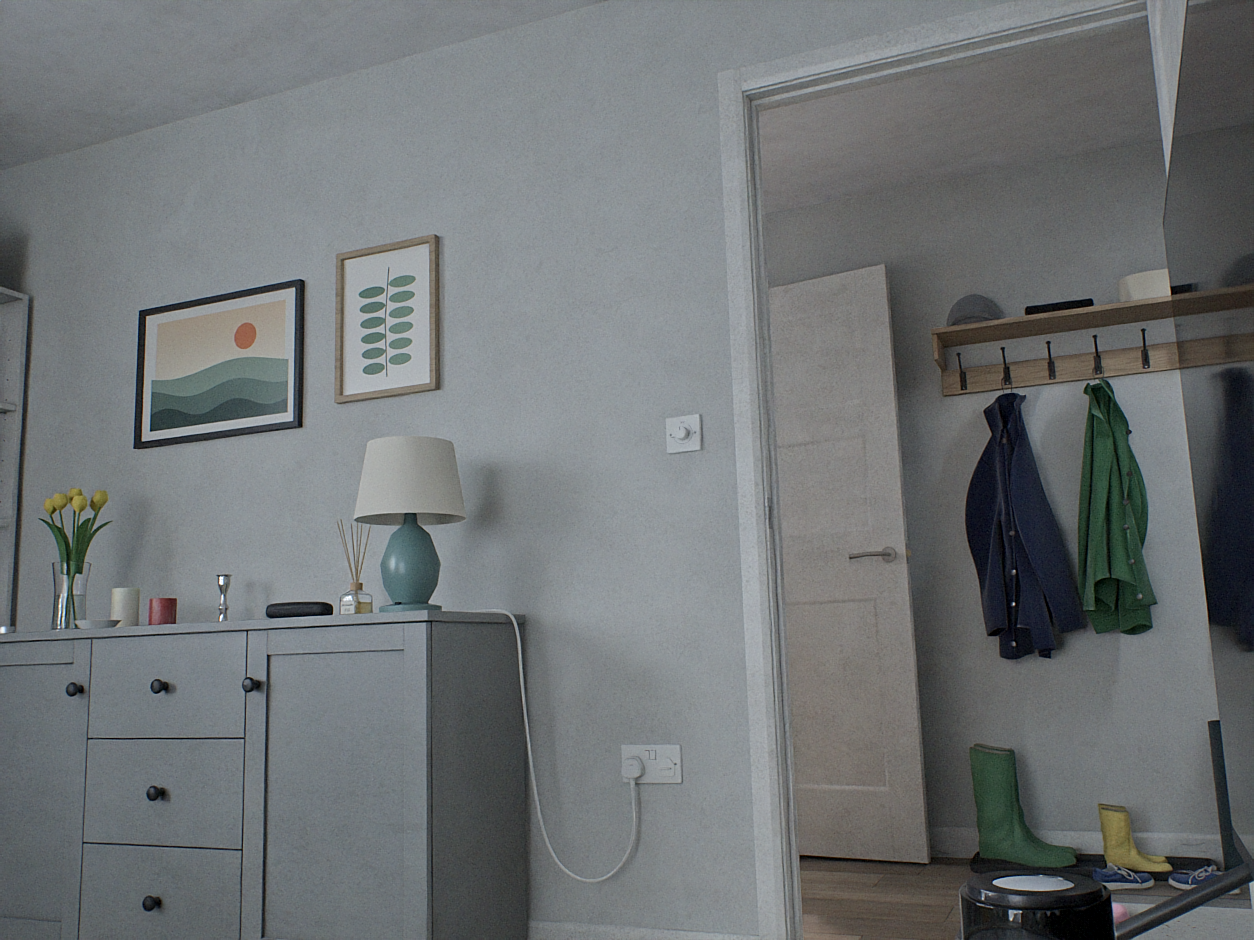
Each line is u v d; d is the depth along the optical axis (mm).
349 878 2316
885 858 3627
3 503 3426
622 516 2652
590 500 2691
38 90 3210
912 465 3942
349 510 2966
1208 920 964
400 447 2544
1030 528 3588
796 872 2417
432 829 2269
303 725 2414
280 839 2397
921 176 4000
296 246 3162
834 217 4181
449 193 2979
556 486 2732
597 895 2547
